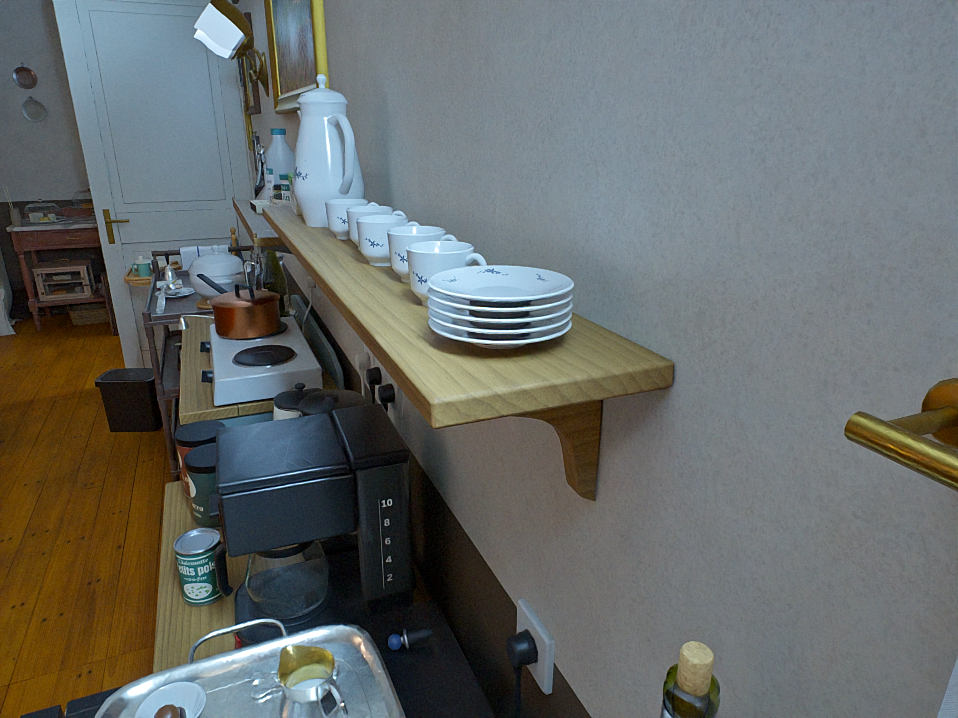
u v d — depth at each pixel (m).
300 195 1.064
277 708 0.810
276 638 0.898
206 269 2.501
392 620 0.959
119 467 3.083
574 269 0.590
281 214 1.239
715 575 0.465
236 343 1.782
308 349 1.737
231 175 3.937
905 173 0.303
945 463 0.243
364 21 1.135
